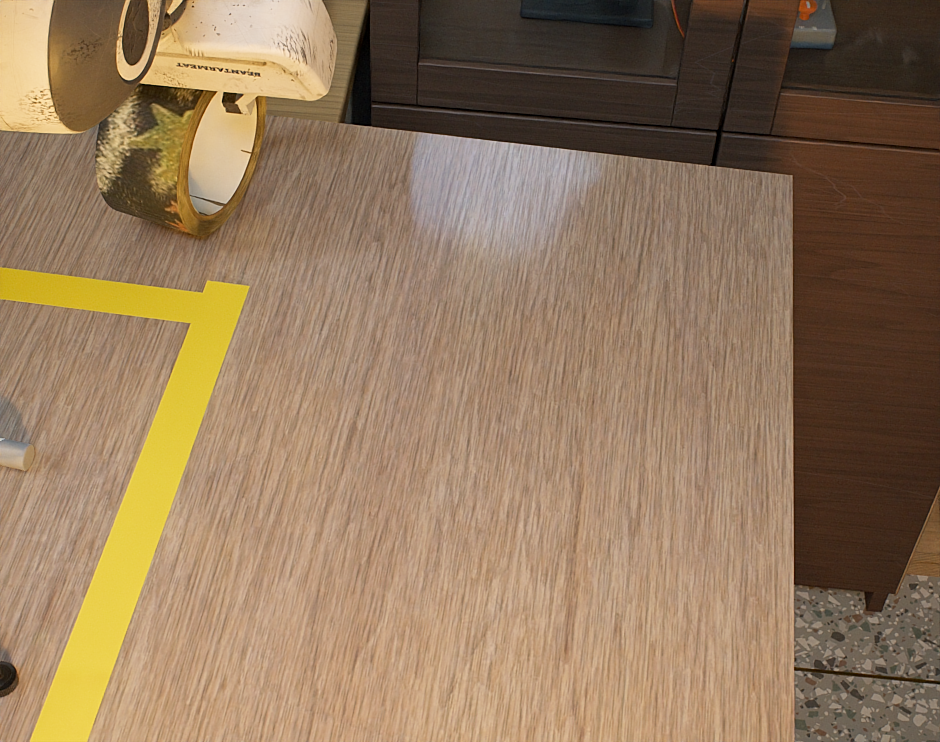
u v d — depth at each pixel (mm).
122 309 942
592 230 1004
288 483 858
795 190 1407
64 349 919
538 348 933
